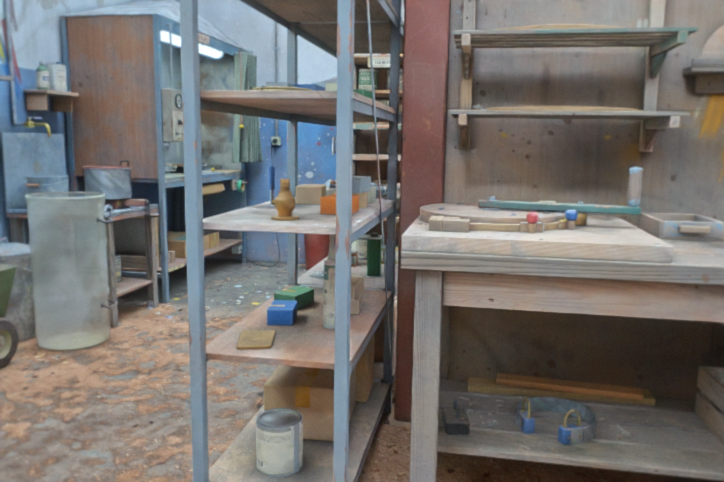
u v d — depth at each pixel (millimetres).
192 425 1712
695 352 2250
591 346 2314
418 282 1644
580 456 1746
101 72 4085
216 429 2399
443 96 2248
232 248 5569
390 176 2398
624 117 2007
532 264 1550
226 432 2376
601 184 2223
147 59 4015
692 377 2265
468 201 2317
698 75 2094
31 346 3318
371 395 2395
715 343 2233
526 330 2348
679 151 2162
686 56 2114
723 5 2072
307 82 5430
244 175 5528
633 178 1794
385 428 2390
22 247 3404
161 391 2753
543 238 1601
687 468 1690
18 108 3760
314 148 5505
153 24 3961
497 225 1715
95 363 3082
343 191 1540
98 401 2637
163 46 5086
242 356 1693
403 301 2386
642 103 2153
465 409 2046
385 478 2045
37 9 3883
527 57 2206
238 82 5154
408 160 2304
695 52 2107
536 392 2153
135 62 4032
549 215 1802
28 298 3404
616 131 2189
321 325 1985
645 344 2278
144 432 2365
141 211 3861
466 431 1853
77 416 2492
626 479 2053
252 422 2149
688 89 2128
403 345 2412
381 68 5250
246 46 5480
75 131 4180
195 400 1699
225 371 3004
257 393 2748
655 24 2088
